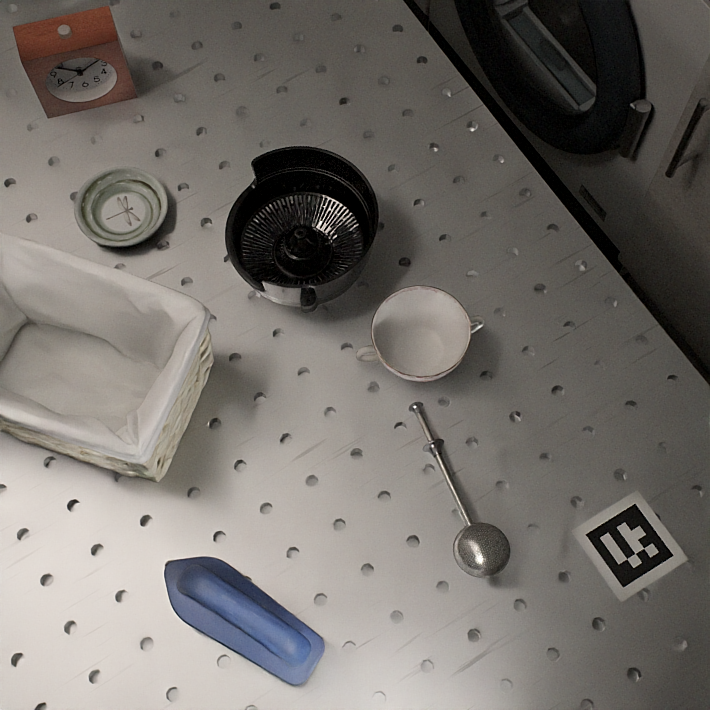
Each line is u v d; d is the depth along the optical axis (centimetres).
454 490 108.2
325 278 118.8
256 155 125.5
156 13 132.9
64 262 104.7
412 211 122.5
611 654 104.5
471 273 120.4
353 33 131.5
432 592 106.8
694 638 105.0
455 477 111.0
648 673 103.8
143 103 128.2
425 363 114.7
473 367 115.4
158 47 131.1
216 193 123.7
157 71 129.8
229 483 111.1
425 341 115.6
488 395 114.2
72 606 106.8
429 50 130.5
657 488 110.4
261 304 118.5
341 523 110.6
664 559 107.7
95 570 108.1
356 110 127.5
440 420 113.3
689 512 109.4
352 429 113.1
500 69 192.3
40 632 106.0
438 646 104.9
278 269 119.7
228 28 132.0
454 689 103.5
